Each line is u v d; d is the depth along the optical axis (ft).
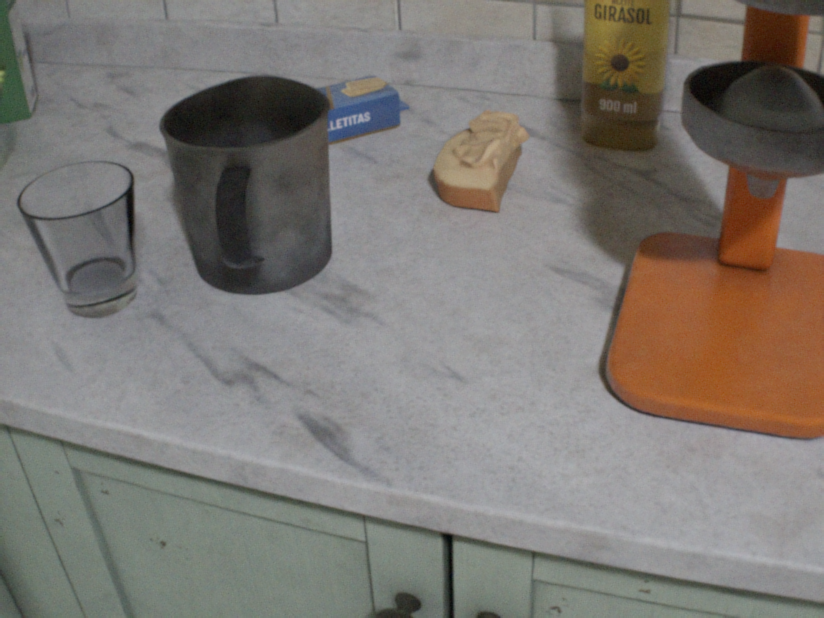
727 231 2.302
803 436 1.918
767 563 1.701
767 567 1.704
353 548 2.267
